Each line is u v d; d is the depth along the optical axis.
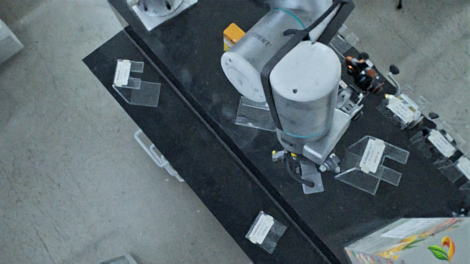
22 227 1.968
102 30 2.217
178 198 2.002
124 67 1.113
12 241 1.953
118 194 2.006
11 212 1.985
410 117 1.062
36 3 2.254
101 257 1.936
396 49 2.194
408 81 2.151
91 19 2.233
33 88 2.137
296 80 0.481
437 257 0.674
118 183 2.019
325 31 0.576
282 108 0.521
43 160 2.046
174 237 1.957
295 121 0.534
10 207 1.991
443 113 2.109
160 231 1.964
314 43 0.510
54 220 1.976
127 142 2.069
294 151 0.635
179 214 1.983
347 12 0.583
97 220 1.976
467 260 0.674
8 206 1.992
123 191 2.010
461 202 0.980
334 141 0.599
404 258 0.674
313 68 0.484
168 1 1.088
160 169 2.036
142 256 1.937
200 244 1.950
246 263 1.930
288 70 0.490
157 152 2.057
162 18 1.119
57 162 2.044
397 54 2.187
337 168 0.897
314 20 0.560
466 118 2.103
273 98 0.531
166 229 1.966
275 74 0.493
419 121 1.098
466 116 2.105
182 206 1.992
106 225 1.971
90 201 1.998
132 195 2.005
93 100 2.122
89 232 1.963
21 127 2.087
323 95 0.478
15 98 2.124
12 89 2.135
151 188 2.013
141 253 1.940
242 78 0.558
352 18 2.238
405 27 2.225
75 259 1.933
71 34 2.211
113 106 2.115
